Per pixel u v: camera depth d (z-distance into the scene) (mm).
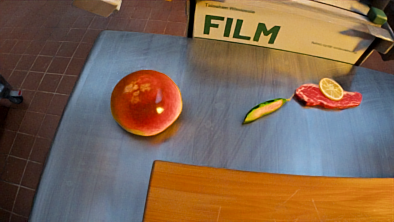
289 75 394
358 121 359
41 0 1871
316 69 410
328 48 411
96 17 1764
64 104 1334
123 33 413
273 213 236
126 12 1815
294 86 383
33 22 1705
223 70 386
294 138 333
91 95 340
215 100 354
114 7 223
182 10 1873
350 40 385
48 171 273
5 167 1085
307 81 392
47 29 1664
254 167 305
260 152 317
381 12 332
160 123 291
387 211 240
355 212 239
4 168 1081
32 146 1174
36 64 1476
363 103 380
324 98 364
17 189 1035
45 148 1178
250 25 391
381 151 332
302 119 351
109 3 215
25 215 975
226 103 353
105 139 307
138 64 377
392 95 400
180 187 244
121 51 389
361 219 235
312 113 358
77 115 320
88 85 348
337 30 371
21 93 1234
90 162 288
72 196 262
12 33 1626
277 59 411
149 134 297
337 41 392
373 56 1854
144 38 409
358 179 262
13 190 1028
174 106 302
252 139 326
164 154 304
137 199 271
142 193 275
